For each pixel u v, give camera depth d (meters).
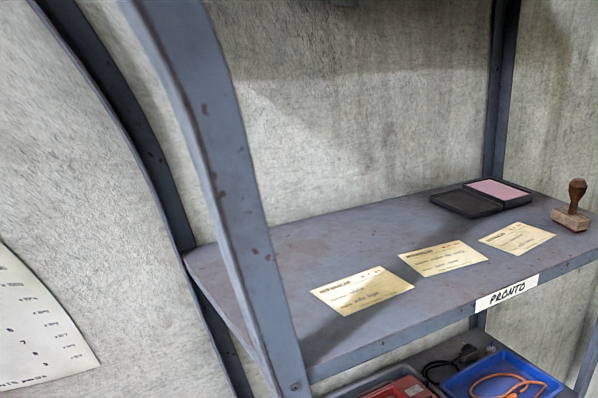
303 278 0.507
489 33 0.666
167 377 0.653
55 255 0.488
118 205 0.494
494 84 0.719
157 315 0.593
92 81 0.421
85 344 0.550
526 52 0.729
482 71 0.697
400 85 0.626
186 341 0.642
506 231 0.625
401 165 0.707
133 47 0.448
